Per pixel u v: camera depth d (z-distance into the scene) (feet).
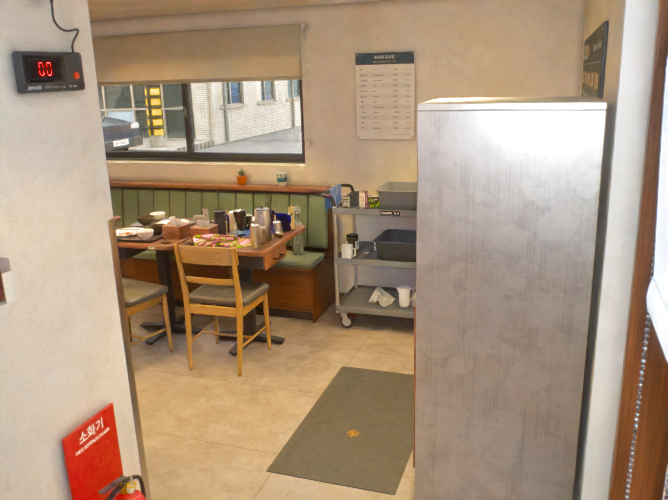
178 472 9.299
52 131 6.247
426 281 6.231
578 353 5.939
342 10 14.169
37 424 6.281
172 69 15.671
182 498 8.713
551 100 5.767
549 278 5.840
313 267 14.570
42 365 6.305
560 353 5.994
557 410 6.154
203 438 10.173
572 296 5.816
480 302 6.112
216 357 13.128
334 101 14.790
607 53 6.446
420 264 6.204
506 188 5.748
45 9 6.051
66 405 6.663
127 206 16.912
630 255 5.275
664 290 1.559
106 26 16.173
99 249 7.027
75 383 6.778
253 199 15.769
